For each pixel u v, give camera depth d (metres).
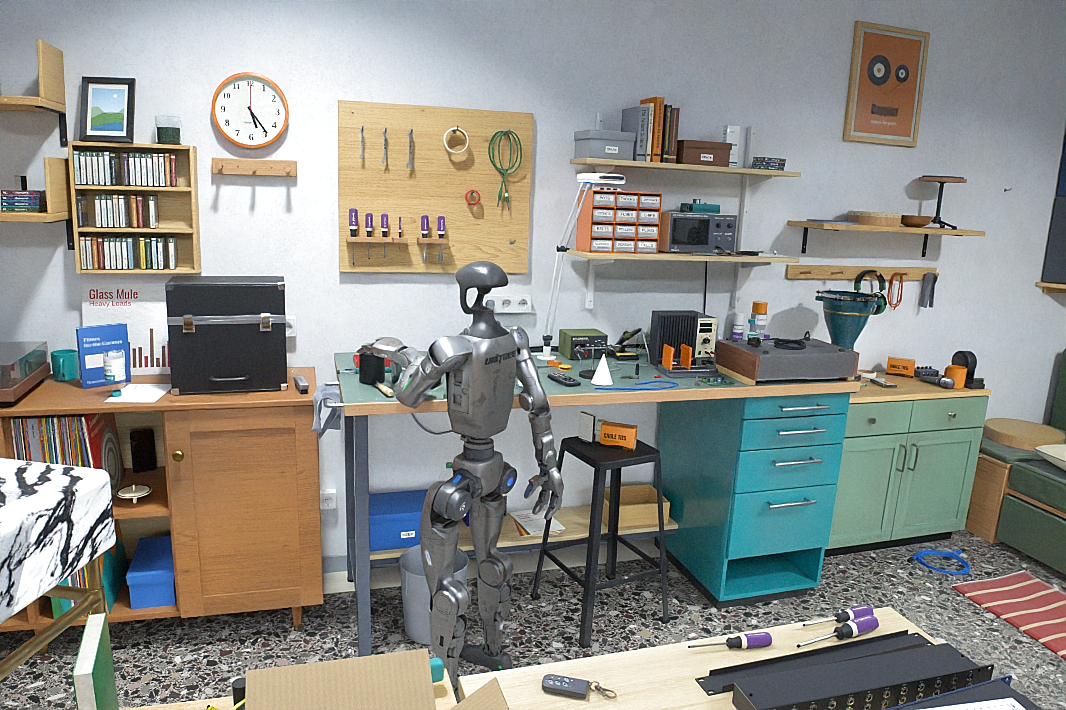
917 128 3.307
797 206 3.233
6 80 2.279
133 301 2.519
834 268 3.337
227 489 2.338
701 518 2.873
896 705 1.169
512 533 2.913
